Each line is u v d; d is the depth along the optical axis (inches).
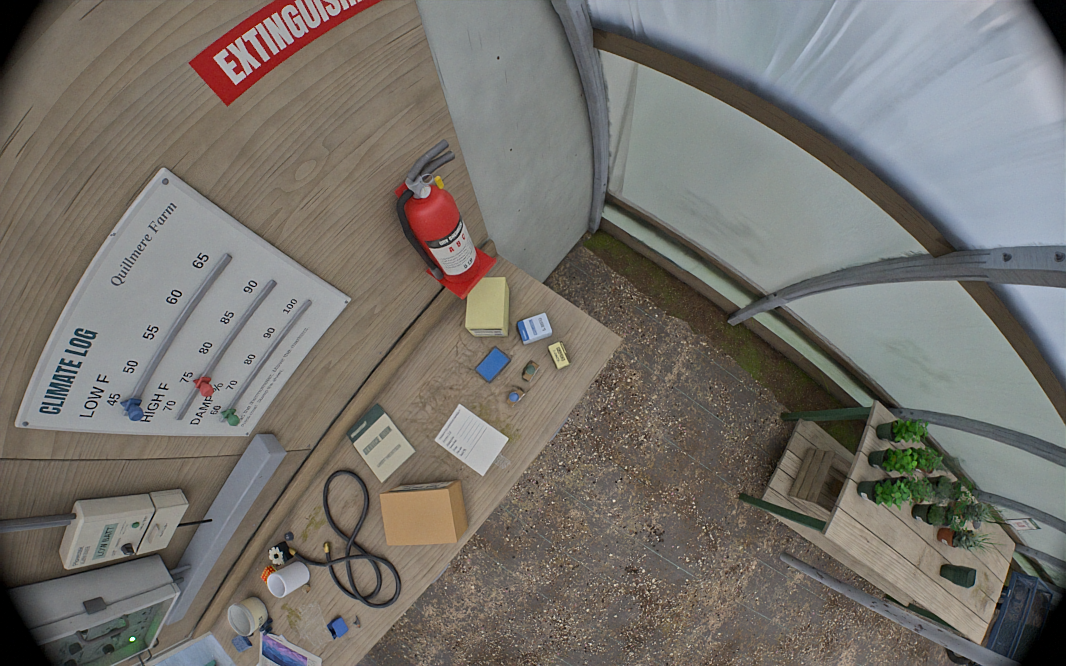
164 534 15.22
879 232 24.62
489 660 53.14
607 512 63.83
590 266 82.08
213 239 12.78
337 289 24.33
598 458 67.73
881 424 38.31
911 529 32.60
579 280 80.97
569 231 72.60
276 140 13.16
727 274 64.26
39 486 6.57
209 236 12.49
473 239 38.57
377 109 17.19
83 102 4.65
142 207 8.67
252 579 30.97
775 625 51.02
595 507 64.32
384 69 15.53
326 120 14.89
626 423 69.76
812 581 53.54
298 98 12.66
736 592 55.28
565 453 68.36
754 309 63.36
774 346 72.58
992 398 23.92
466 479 35.92
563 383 39.10
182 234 11.07
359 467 36.52
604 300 79.05
